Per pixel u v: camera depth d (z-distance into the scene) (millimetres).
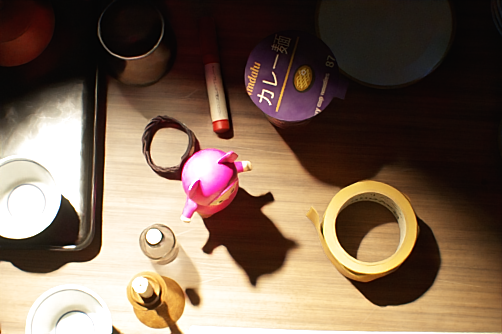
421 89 1326
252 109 1324
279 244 1293
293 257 1290
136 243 1295
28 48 1282
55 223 1295
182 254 1292
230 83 1330
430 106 1322
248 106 1325
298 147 1314
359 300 1279
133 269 1289
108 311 1227
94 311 1266
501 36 1337
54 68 1330
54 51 1334
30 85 1326
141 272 1153
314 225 1297
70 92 1324
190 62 1336
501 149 1250
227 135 1318
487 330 1271
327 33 1323
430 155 1311
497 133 1315
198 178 1168
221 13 1347
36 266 1292
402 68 1321
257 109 1324
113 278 1288
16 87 1326
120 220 1301
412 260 1287
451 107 1321
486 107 1321
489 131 1315
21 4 1259
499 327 1271
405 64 1322
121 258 1292
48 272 1290
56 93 1324
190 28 1344
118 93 1330
